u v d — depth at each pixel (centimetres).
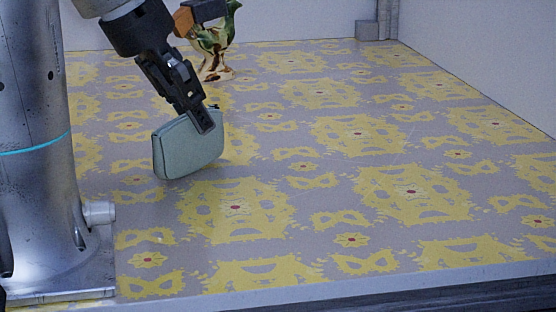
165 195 92.5
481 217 86.8
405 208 89.0
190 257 78.6
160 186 95.0
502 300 80.3
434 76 139.4
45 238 72.3
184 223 85.7
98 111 121.7
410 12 157.4
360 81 136.6
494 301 80.1
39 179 70.8
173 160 94.0
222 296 72.5
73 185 75.3
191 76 90.1
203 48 134.9
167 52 91.0
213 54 136.0
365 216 87.1
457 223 85.4
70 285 71.6
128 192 93.4
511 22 118.7
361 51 156.3
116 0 86.1
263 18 162.5
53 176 72.0
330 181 96.2
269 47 159.7
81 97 128.5
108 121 117.3
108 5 86.2
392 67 145.1
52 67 69.8
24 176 69.9
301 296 74.2
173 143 93.6
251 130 113.4
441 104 124.4
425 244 81.0
